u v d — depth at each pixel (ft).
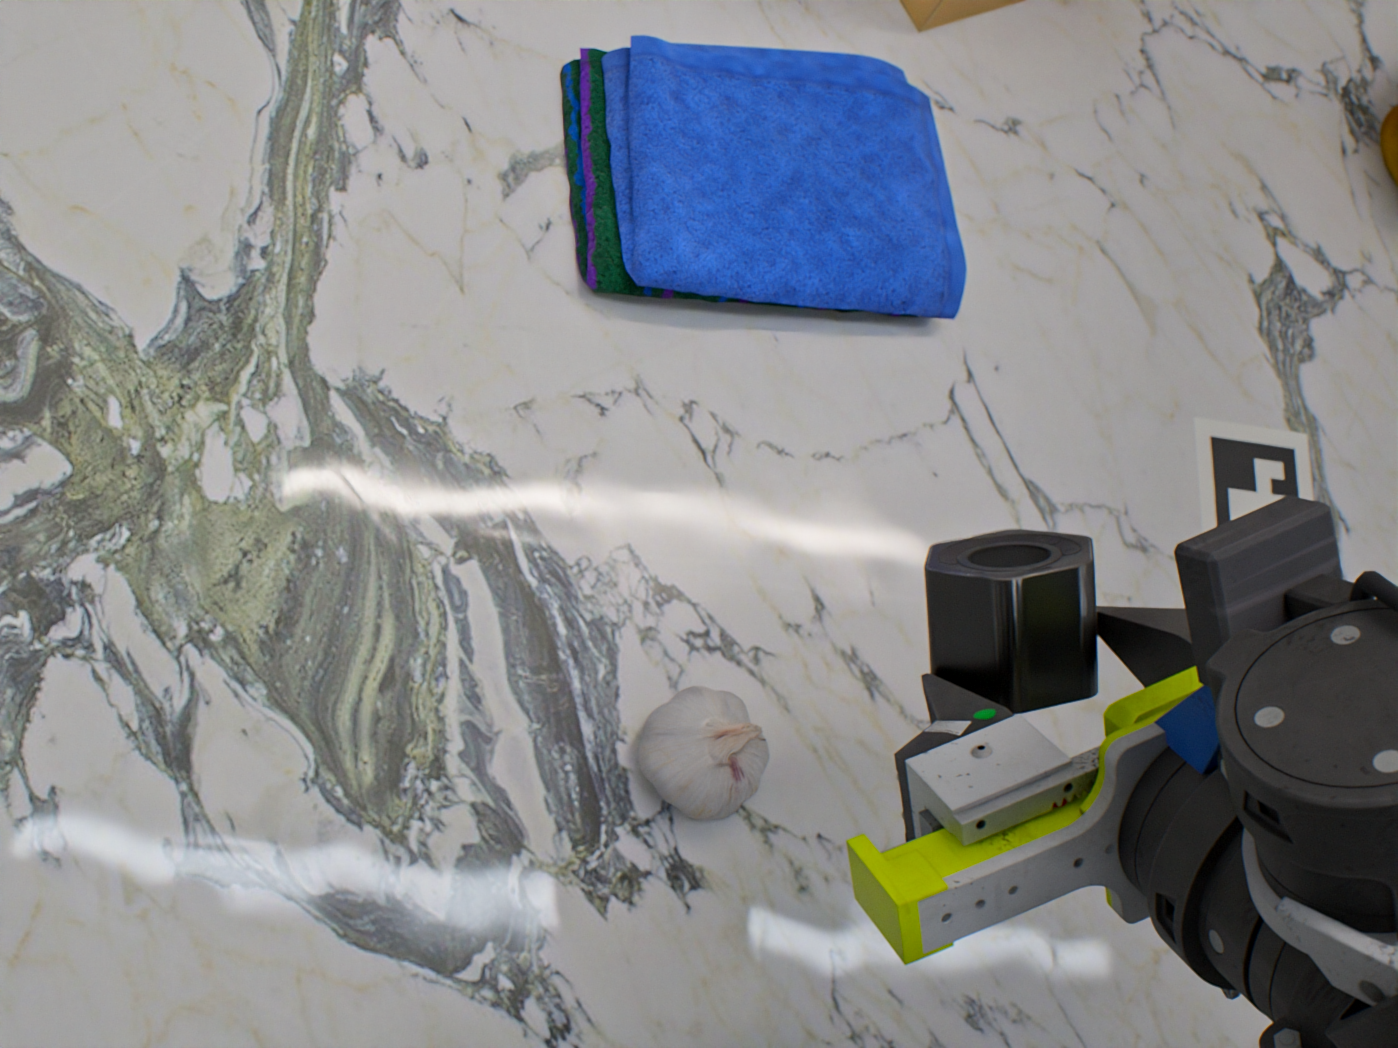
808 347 2.009
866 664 1.864
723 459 1.968
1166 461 1.911
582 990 1.767
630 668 1.890
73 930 1.841
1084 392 1.954
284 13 2.239
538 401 2.015
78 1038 1.798
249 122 2.183
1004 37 2.144
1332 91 2.076
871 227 1.945
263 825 1.865
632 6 2.202
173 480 2.019
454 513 1.975
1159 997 1.685
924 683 1.404
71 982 1.820
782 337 2.016
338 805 1.866
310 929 1.820
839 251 1.940
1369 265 1.976
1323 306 1.962
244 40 2.228
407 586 1.949
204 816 1.875
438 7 2.224
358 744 1.889
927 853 1.167
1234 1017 1.663
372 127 2.166
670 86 2.025
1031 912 1.740
